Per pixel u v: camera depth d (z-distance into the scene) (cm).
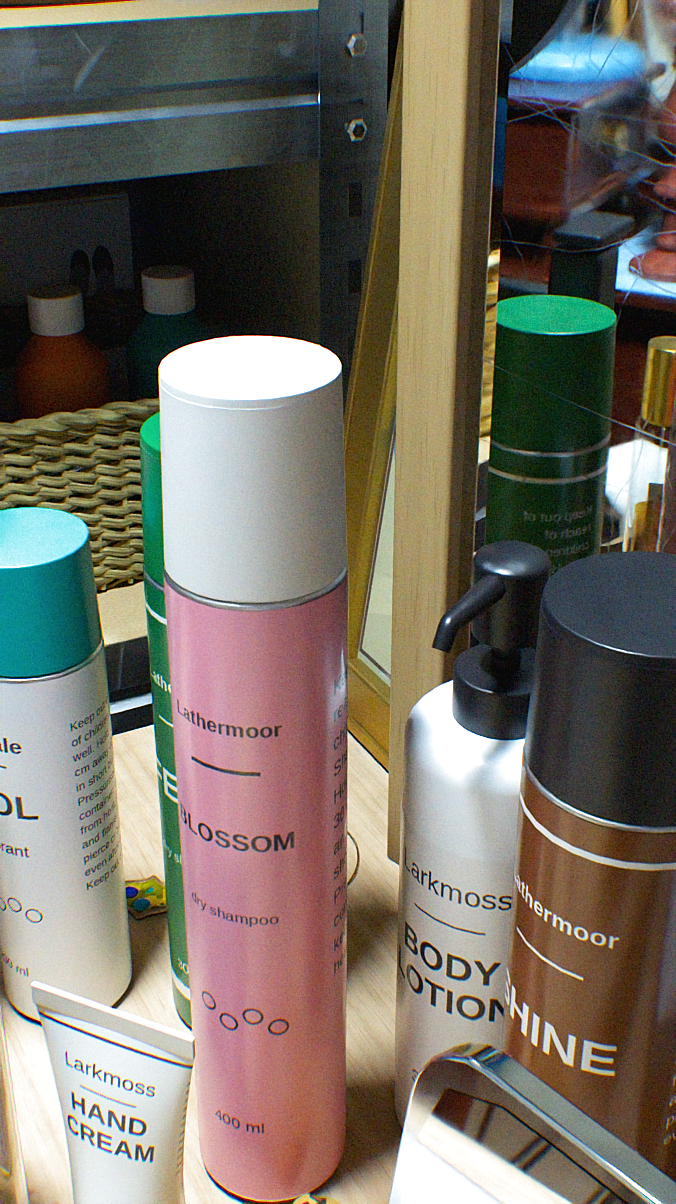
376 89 69.5
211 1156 47.4
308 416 35.1
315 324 86.9
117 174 65.4
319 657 38.3
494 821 41.5
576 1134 25.3
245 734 38.6
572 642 33.8
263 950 42.1
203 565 36.6
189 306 81.0
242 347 37.5
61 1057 41.4
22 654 46.6
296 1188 47.0
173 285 79.8
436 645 38.3
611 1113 39.2
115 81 63.7
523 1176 26.1
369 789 67.4
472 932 43.5
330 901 42.5
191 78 65.2
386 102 70.0
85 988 53.5
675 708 33.3
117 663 76.5
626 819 34.7
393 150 63.1
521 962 39.1
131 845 63.7
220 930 42.1
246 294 95.1
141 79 64.2
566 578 36.1
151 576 45.6
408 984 46.4
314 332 87.3
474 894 42.8
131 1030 39.9
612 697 33.6
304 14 66.4
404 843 44.5
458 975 44.5
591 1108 39.2
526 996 39.2
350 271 76.8
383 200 64.1
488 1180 26.8
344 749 41.0
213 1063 45.1
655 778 34.1
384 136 63.7
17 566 45.3
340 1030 45.6
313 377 35.5
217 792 39.8
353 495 68.7
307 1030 44.0
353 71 68.5
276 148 68.5
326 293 72.8
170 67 64.5
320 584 37.3
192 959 44.0
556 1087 39.5
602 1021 37.7
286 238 87.9
